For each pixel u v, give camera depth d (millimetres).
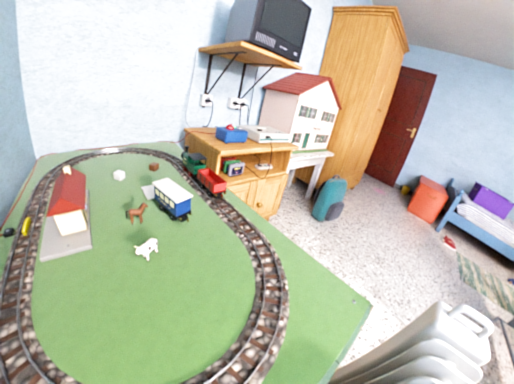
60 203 281
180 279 339
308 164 1542
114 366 172
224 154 799
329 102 1401
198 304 303
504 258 1533
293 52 849
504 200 1378
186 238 440
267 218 1400
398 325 784
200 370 206
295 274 411
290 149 1099
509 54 1121
